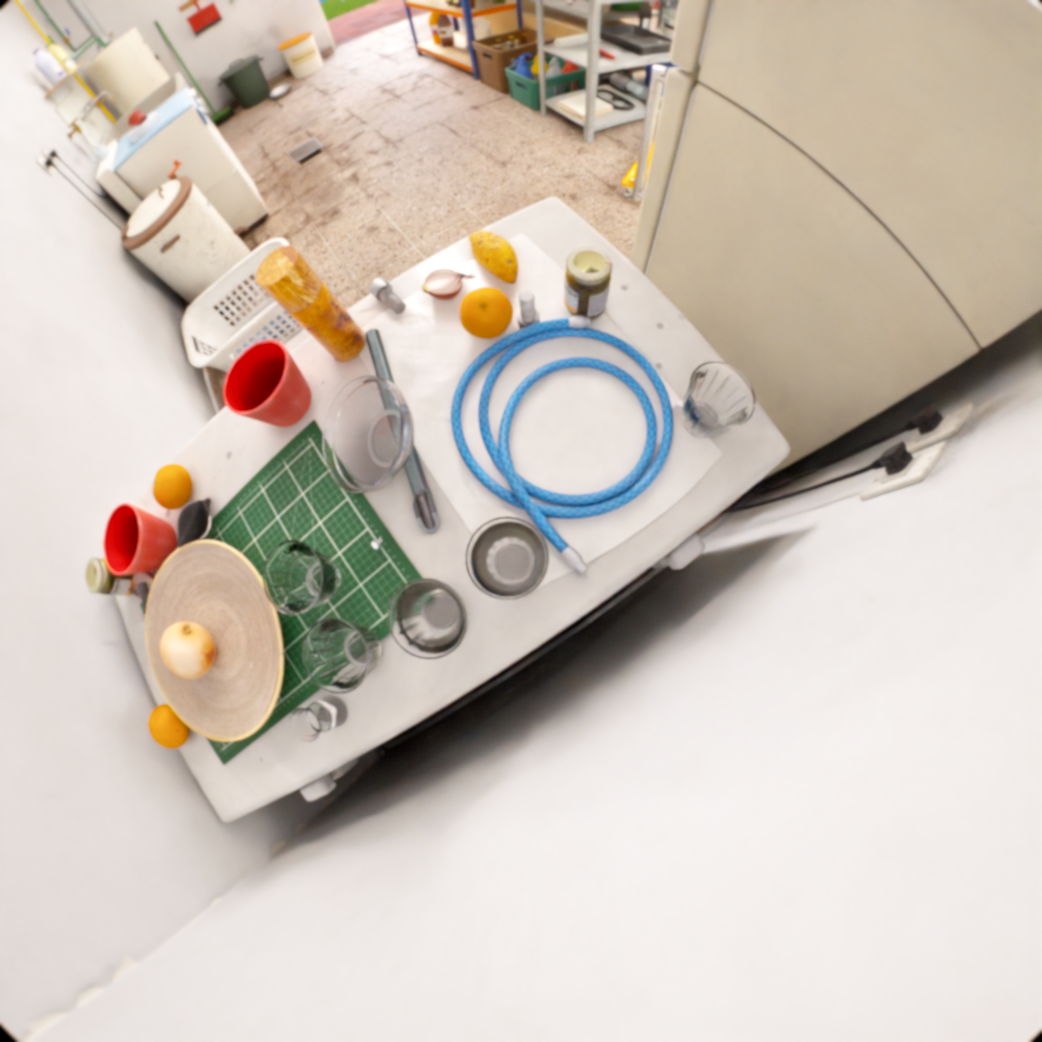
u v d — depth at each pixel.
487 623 0.513
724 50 0.311
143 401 0.971
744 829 0.155
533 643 0.508
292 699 0.506
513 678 1.154
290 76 2.125
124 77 0.884
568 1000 0.103
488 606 0.516
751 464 0.524
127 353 0.959
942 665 0.141
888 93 0.195
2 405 0.414
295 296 0.416
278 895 0.353
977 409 0.324
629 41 1.192
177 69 1.392
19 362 0.477
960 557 0.190
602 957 0.122
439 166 1.696
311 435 0.561
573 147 1.675
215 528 0.550
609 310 0.568
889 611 0.221
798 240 0.481
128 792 0.387
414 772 0.713
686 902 0.132
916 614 0.192
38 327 0.553
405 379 0.567
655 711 0.368
